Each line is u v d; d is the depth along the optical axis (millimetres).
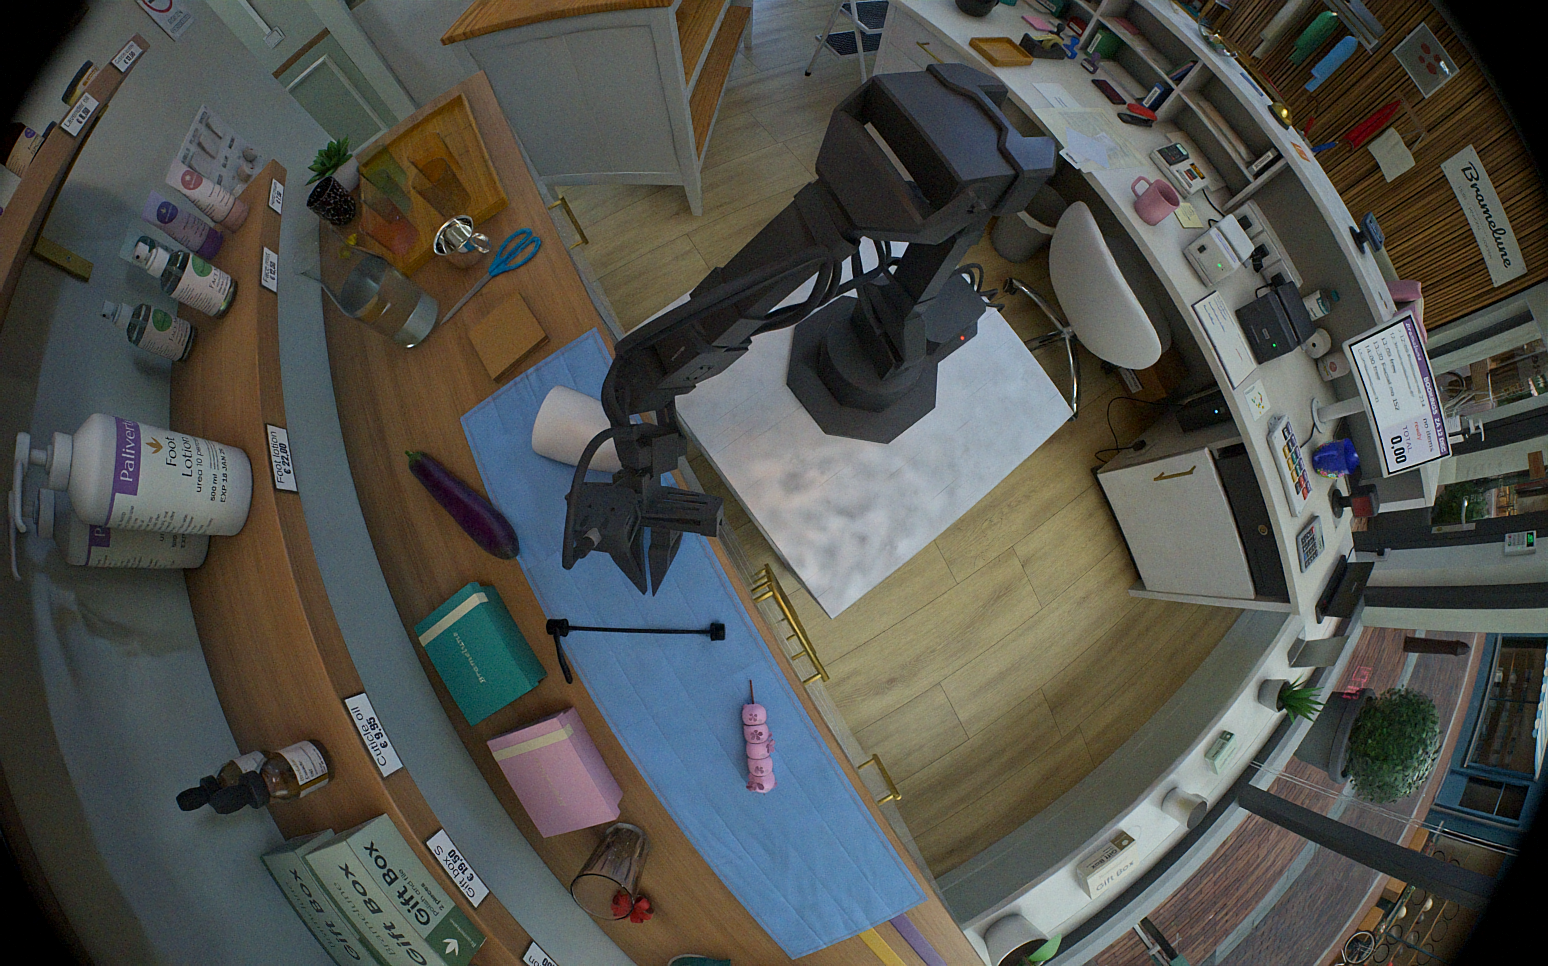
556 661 523
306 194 565
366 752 208
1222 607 1410
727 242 1547
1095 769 1341
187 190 162
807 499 617
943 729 1371
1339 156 1145
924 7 840
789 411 630
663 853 495
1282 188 614
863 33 1444
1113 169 778
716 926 480
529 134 1115
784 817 501
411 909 161
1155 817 852
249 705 204
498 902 220
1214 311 731
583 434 475
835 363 553
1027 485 1460
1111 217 1309
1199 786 858
